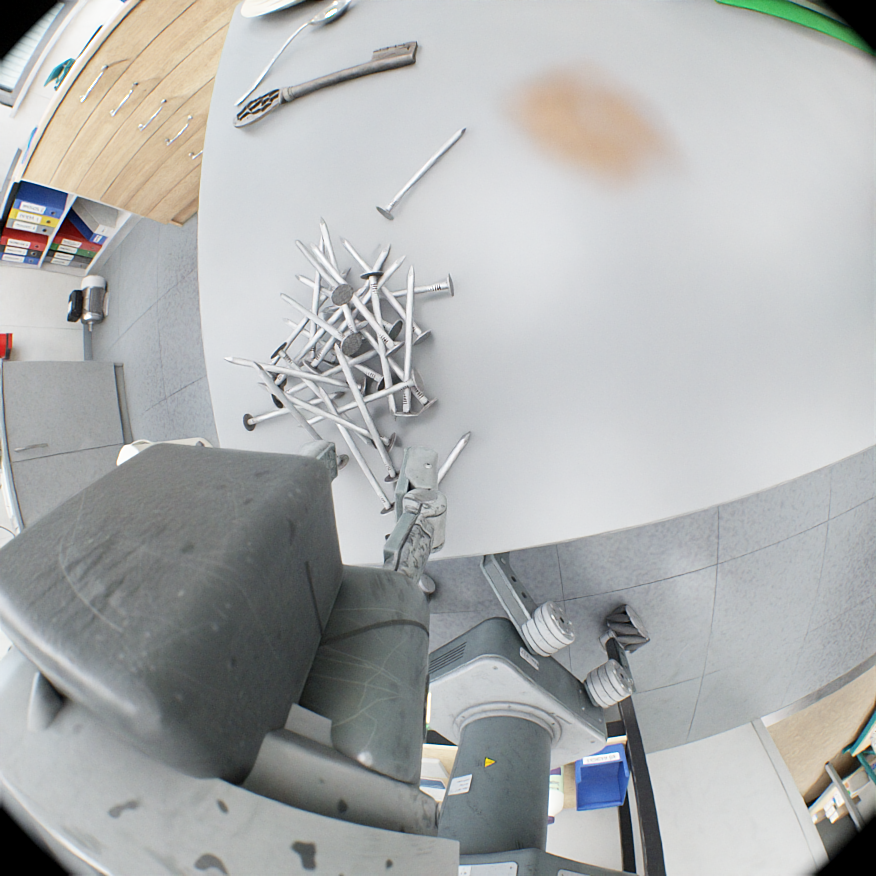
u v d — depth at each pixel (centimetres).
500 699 46.9
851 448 9.5
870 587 54.9
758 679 72.0
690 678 79.9
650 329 12.2
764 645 71.4
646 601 82.3
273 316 16.6
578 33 10.0
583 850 52.7
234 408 18.0
